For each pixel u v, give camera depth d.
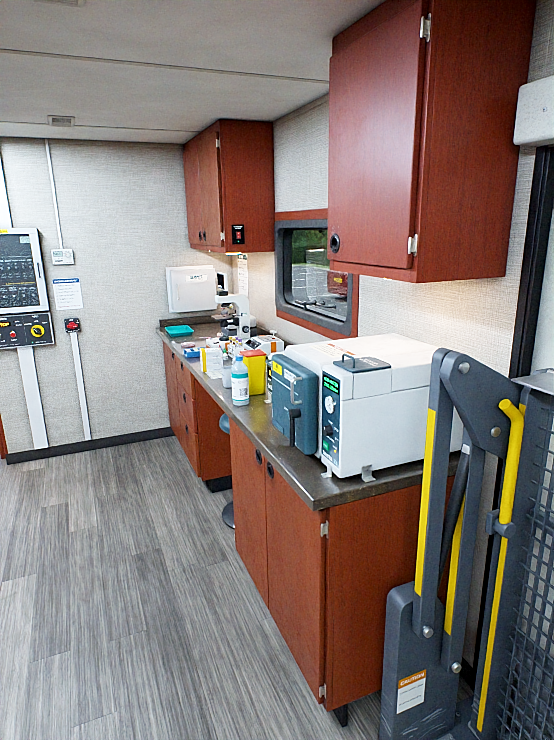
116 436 3.772
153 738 1.618
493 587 1.384
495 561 1.364
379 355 1.524
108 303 3.501
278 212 2.814
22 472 3.405
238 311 2.964
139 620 2.104
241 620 2.093
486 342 1.501
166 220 3.507
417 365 1.416
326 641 1.517
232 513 2.819
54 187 3.188
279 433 1.768
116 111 2.423
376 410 1.400
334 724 1.651
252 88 2.063
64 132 2.926
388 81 1.258
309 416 1.463
